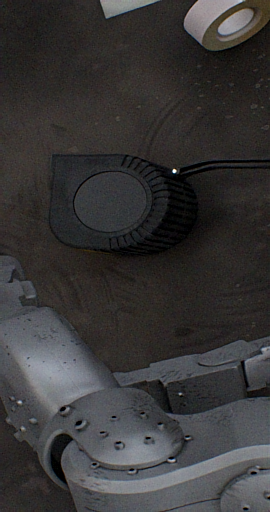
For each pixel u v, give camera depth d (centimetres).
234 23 62.6
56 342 43.2
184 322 63.7
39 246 68.4
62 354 42.5
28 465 67.2
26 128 69.6
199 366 44.0
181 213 61.1
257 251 62.2
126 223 60.2
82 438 37.6
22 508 67.1
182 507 35.9
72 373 41.8
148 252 63.4
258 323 61.8
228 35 62.4
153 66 66.1
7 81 70.5
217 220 63.4
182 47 65.4
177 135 65.0
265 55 63.1
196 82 64.8
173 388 43.2
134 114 66.4
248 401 38.0
